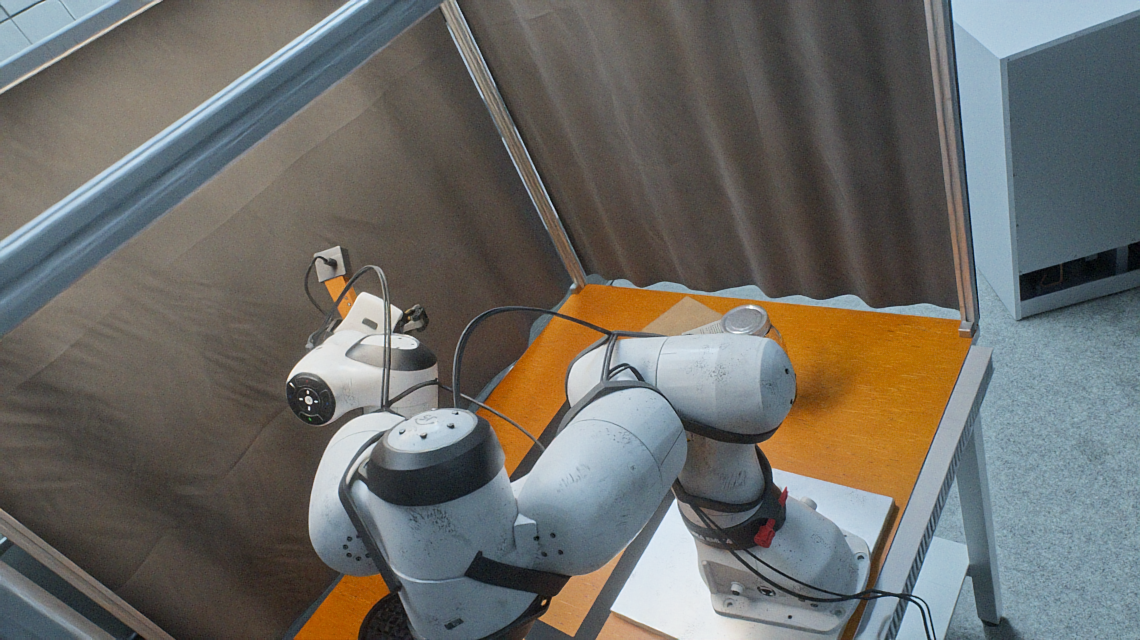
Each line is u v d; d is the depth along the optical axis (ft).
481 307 5.028
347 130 4.180
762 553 3.109
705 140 4.330
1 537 3.535
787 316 4.609
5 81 2.315
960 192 3.512
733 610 3.288
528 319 5.519
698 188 4.556
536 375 5.116
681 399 2.664
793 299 8.996
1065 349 7.098
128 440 3.518
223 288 3.792
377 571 2.237
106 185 0.902
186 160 0.977
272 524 4.105
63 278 0.878
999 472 6.463
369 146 4.280
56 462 3.340
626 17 3.981
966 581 5.918
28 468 3.244
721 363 2.610
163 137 0.980
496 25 4.505
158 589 3.673
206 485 3.809
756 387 2.556
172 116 3.516
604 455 2.136
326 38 1.085
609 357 2.643
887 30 3.349
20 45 5.290
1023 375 7.064
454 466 1.911
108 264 3.422
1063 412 6.645
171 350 3.663
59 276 0.875
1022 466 6.426
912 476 3.520
